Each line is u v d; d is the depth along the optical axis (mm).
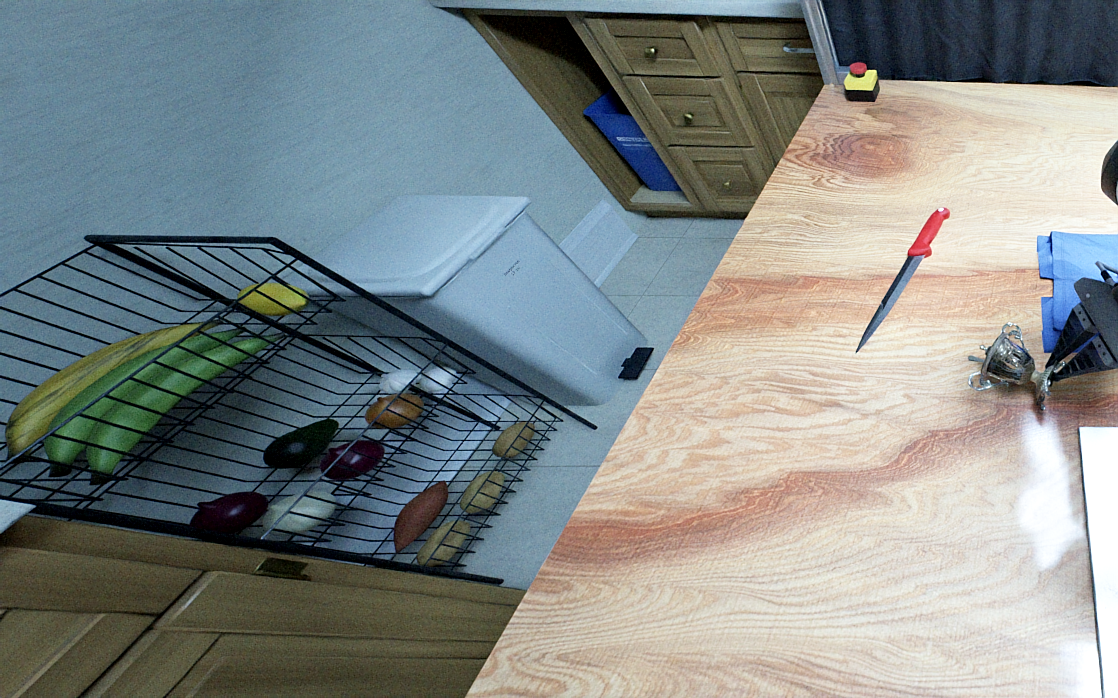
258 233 927
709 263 1785
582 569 489
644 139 1668
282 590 587
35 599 437
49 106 723
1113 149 459
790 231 842
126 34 785
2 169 689
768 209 880
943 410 623
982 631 467
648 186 1845
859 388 640
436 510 1076
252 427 922
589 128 1645
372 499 1090
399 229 1007
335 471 854
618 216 1781
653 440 582
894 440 593
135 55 794
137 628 488
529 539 1153
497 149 1364
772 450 579
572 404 1374
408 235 996
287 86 963
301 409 986
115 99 776
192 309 852
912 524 529
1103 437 596
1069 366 604
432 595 759
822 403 623
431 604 741
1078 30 1170
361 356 1078
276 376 952
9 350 695
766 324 705
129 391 683
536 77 1457
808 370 655
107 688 472
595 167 1667
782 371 653
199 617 526
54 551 455
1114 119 1150
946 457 581
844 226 856
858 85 1128
